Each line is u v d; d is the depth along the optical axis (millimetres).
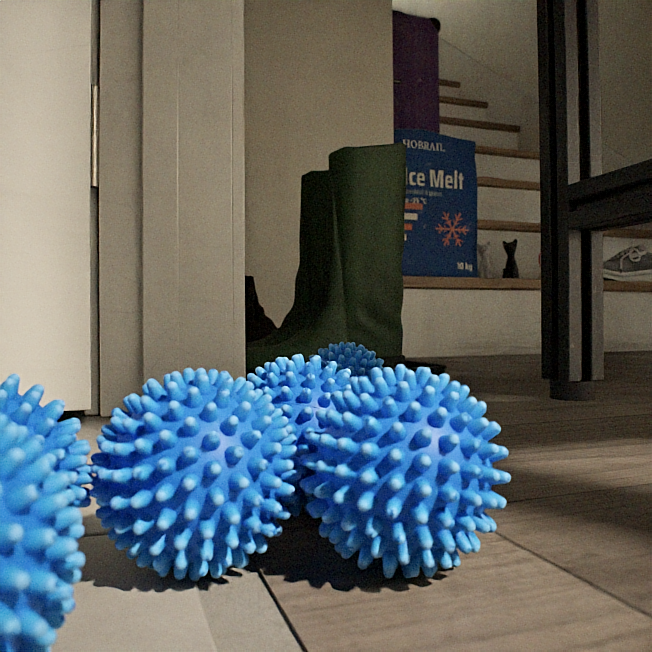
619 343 1660
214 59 581
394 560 186
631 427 475
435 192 1540
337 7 1374
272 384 253
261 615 177
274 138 1328
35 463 126
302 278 948
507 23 2814
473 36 3087
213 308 581
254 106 1314
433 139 1542
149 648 156
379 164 819
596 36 642
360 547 197
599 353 643
